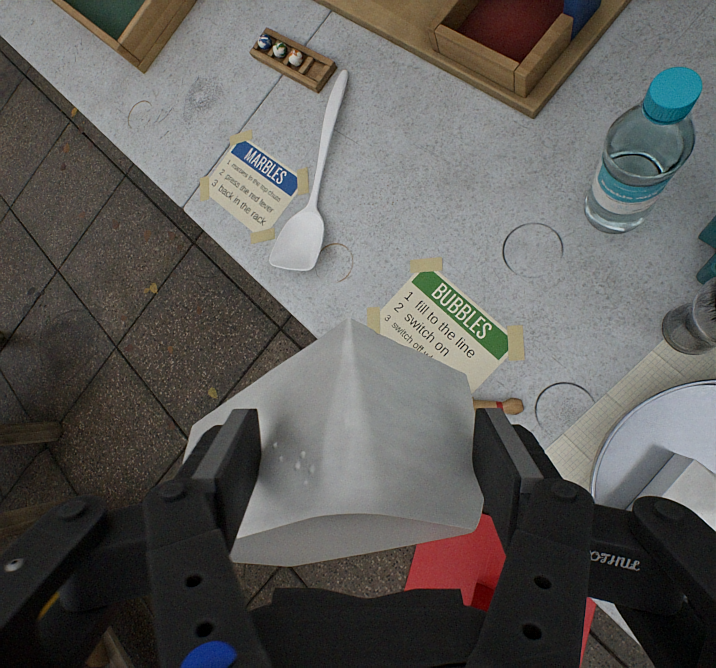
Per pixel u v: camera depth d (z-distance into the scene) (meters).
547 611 0.062
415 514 0.118
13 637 0.068
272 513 0.126
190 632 0.059
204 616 0.062
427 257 0.559
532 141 0.536
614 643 1.027
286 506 0.122
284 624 0.067
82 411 1.700
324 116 0.624
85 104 0.833
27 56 0.924
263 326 1.484
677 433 0.440
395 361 0.139
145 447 1.572
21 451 1.782
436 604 0.071
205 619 0.061
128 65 0.809
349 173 0.615
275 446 0.137
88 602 0.089
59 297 1.842
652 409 0.450
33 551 0.080
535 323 0.504
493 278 0.527
